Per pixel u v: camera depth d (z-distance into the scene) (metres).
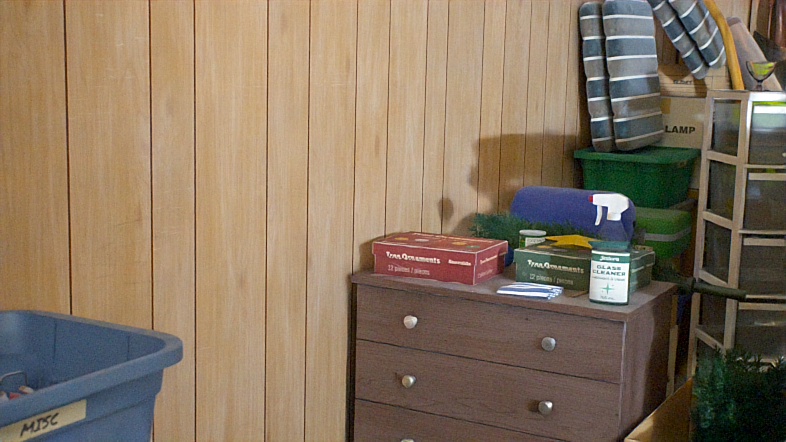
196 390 2.443
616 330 2.578
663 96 5.058
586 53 4.323
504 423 2.756
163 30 2.235
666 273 3.228
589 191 3.661
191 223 2.372
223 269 2.487
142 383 1.471
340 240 2.924
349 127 2.909
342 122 2.876
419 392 2.871
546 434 2.701
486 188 3.736
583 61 4.357
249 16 2.482
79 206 2.077
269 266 2.645
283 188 2.666
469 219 3.638
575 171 4.511
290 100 2.656
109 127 2.127
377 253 2.931
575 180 4.522
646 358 2.766
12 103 1.915
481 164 3.680
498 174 3.814
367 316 2.925
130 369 1.426
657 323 2.828
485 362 2.763
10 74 1.905
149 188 2.243
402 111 3.159
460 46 3.452
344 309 2.977
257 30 2.514
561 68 4.254
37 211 1.988
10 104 1.911
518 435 2.740
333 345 2.945
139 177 2.214
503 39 3.740
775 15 5.437
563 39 4.243
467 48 3.498
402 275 2.910
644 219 3.855
